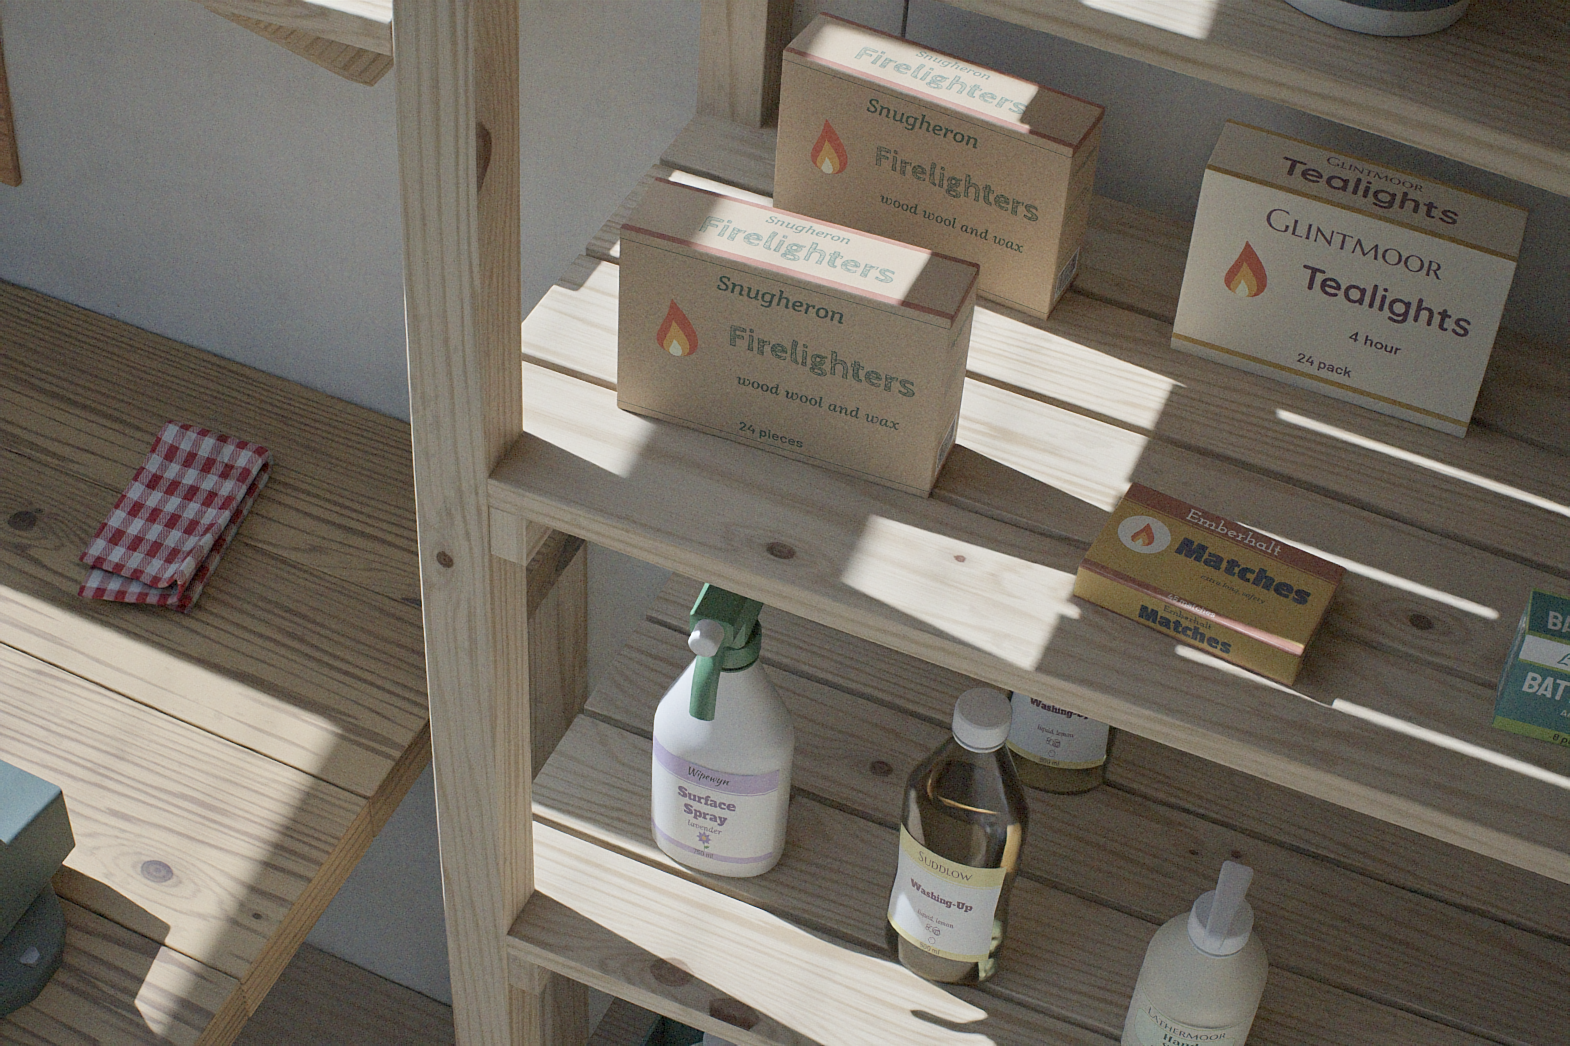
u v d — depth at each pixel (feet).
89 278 5.881
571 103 4.913
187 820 4.847
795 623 5.321
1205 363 4.167
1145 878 4.873
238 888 4.737
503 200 3.584
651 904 4.771
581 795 4.955
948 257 3.748
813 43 4.144
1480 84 2.832
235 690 5.097
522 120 4.994
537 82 4.913
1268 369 4.135
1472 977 4.722
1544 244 4.190
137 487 5.399
